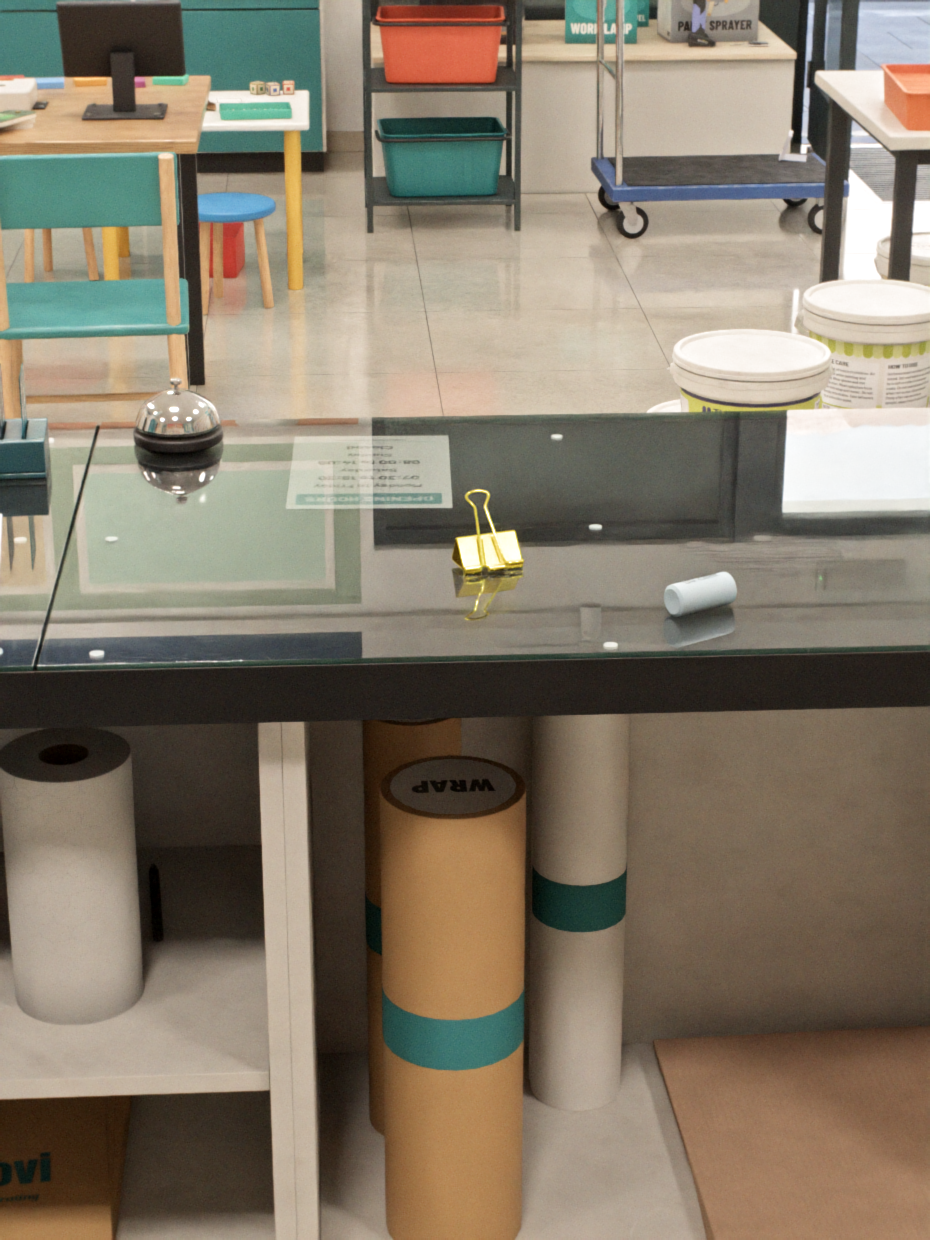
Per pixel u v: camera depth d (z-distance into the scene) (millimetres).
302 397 5982
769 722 2375
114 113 5367
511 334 6518
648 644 1876
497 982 2072
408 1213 2162
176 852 2375
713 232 7624
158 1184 2342
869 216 7833
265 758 1895
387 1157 2173
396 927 2063
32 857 2026
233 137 8348
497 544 1997
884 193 8148
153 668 1817
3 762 2030
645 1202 2249
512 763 2375
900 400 3917
